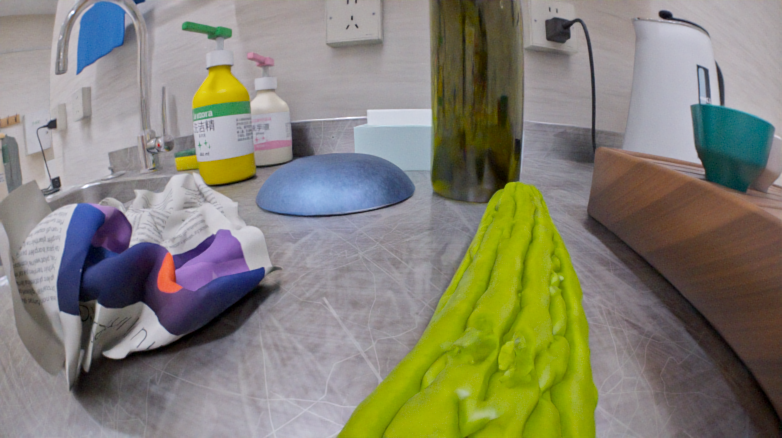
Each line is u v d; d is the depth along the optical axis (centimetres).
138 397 5.1
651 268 10.7
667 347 6.1
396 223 17.6
